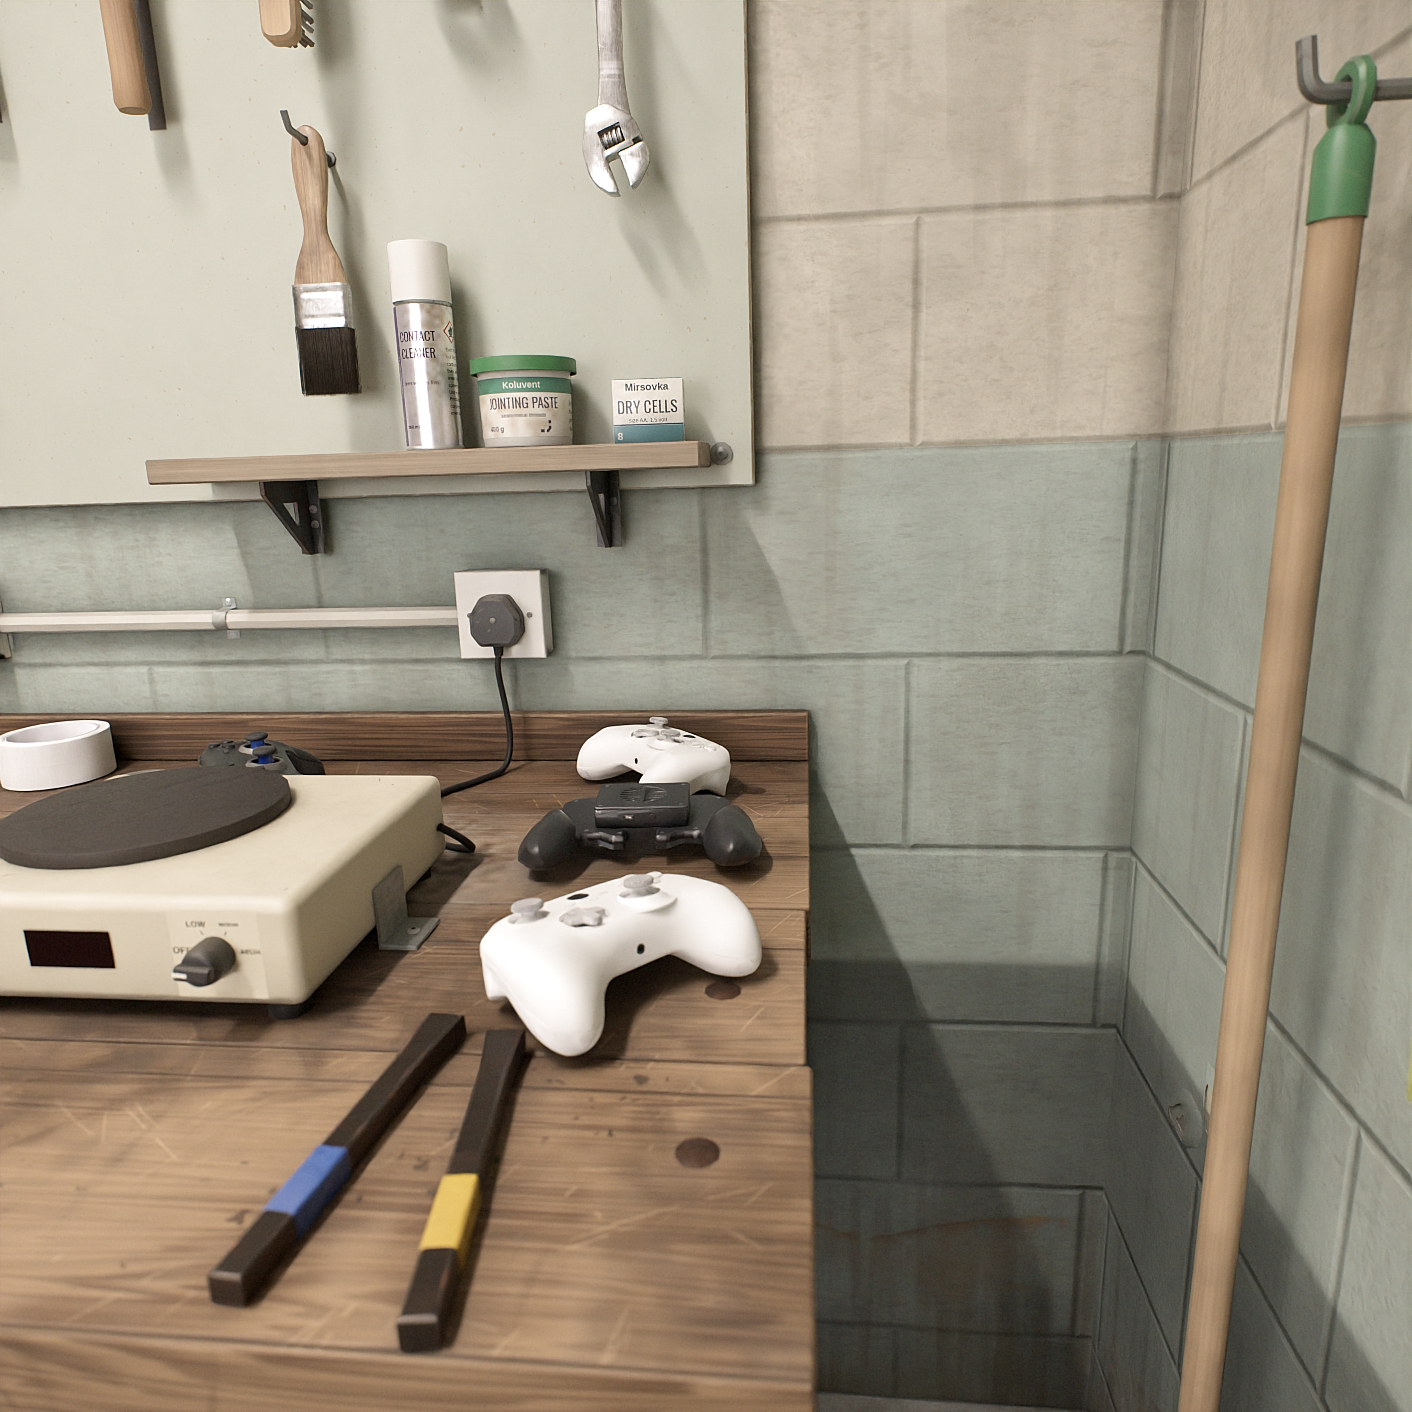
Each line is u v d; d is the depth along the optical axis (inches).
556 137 33.84
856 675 38.03
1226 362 29.45
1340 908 23.31
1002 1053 41.22
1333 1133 23.68
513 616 36.56
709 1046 19.65
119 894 20.63
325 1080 18.91
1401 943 20.92
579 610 38.55
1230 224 29.12
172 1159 16.84
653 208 34.06
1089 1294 43.58
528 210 34.49
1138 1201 37.75
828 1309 45.21
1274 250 26.40
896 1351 45.38
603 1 31.13
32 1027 21.12
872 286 34.65
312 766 36.22
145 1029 20.91
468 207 34.68
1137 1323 37.94
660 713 38.47
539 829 27.56
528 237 34.71
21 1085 19.06
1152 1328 36.28
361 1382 13.05
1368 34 21.96
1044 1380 44.91
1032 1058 41.13
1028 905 39.54
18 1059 19.93
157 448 37.95
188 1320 13.59
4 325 37.42
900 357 35.11
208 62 34.42
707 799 30.93
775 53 33.23
